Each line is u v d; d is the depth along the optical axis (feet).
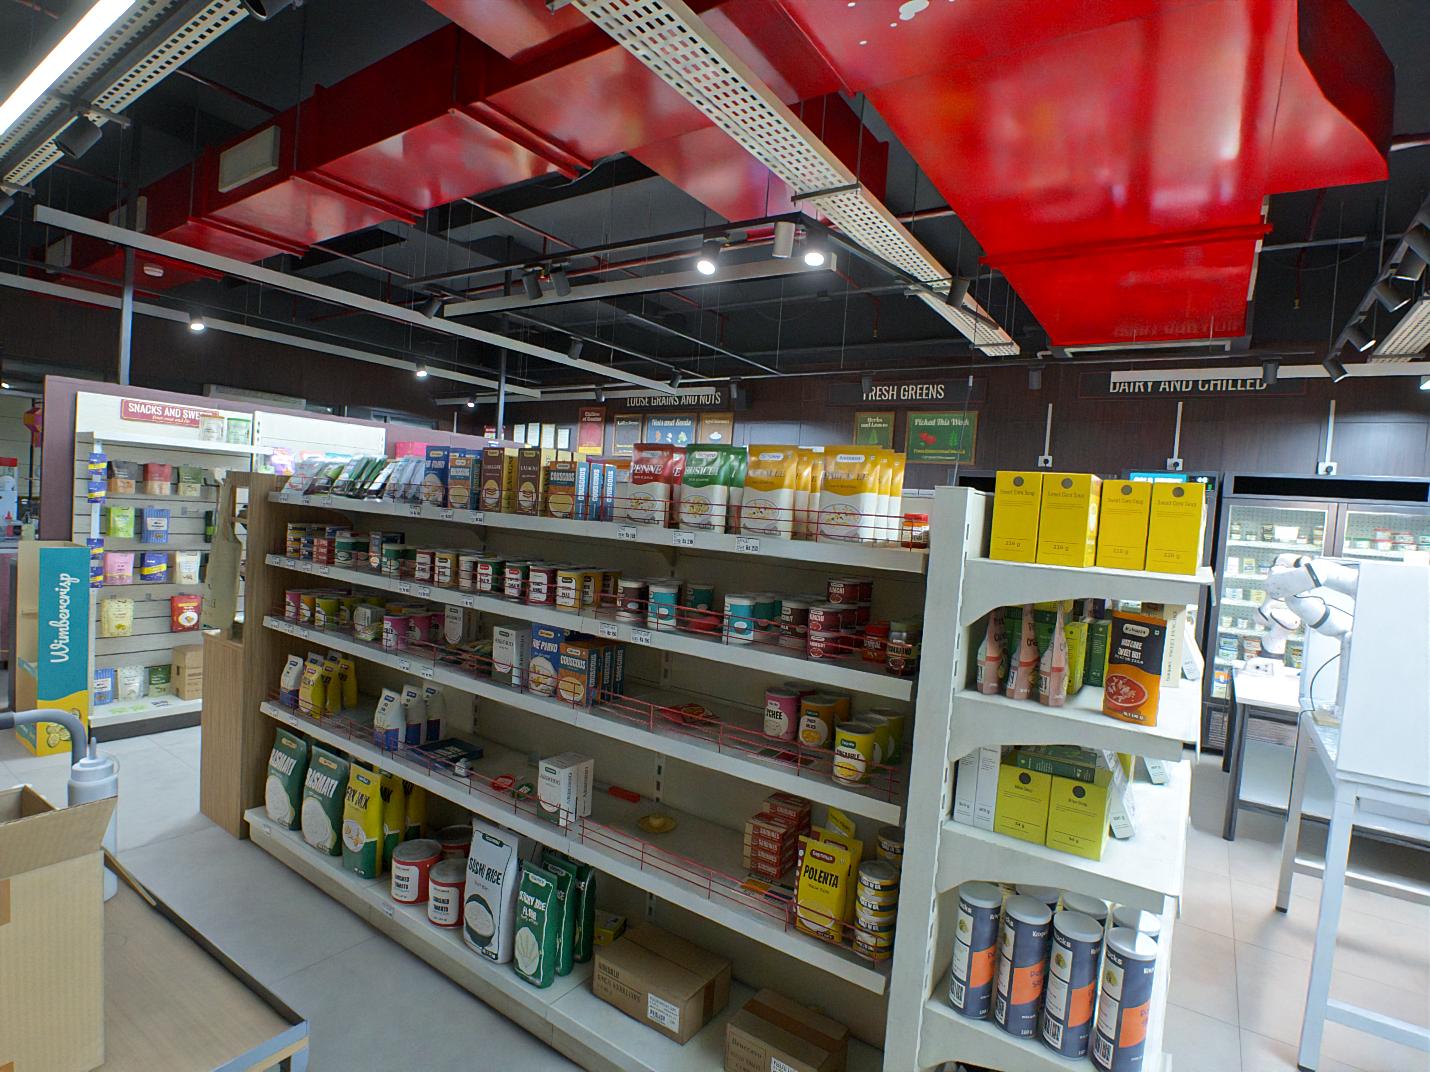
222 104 13.861
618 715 6.223
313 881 8.548
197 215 13.166
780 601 5.903
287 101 13.642
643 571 7.368
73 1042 2.811
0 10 11.121
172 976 3.483
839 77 7.547
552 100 8.501
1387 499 14.691
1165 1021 7.180
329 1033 6.249
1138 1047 3.865
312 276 23.424
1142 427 19.197
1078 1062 4.009
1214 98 7.606
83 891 2.815
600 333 30.081
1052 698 4.223
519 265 12.464
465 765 7.515
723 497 5.615
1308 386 17.157
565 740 7.989
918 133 8.847
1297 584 8.165
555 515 6.541
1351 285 16.733
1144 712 3.896
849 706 5.956
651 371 28.560
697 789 6.992
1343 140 8.148
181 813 10.091
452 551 7.933
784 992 6.457
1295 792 9.428
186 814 10.075
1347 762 6.339
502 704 8.573
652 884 5.748
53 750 11.705
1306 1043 6.511
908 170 14.836
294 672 9.308
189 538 14.276
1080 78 7.485
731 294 24.426
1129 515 4.449
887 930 4.864
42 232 21.233
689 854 6.201
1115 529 4.492
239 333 18.122
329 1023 6.368
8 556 15.994
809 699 5.808
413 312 15.623
